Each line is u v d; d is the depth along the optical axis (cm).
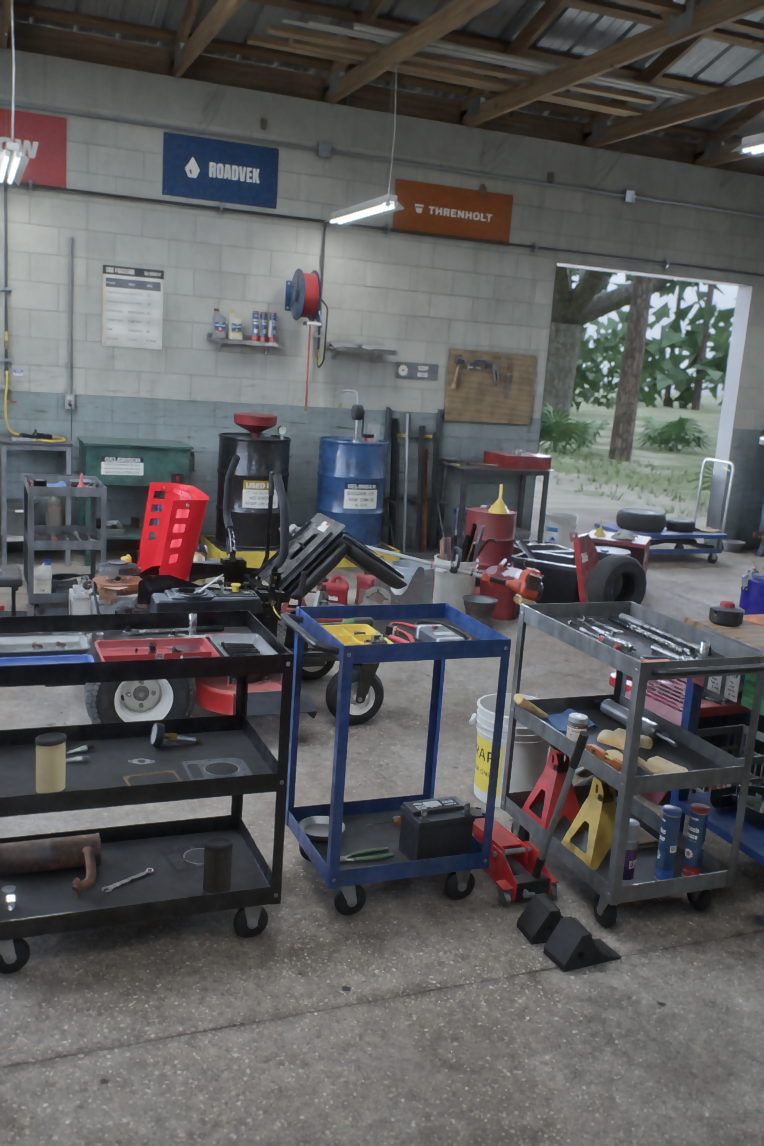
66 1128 217.3
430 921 308.2
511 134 875.7
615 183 921.7
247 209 808.6
